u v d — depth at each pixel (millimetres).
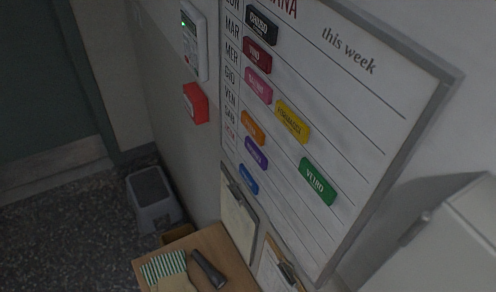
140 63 1719
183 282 1039
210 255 1133
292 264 735
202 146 1107
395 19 292
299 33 406
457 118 271
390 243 406
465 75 250
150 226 1920
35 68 1648
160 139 2009
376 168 365
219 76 698
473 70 246
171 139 1635
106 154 2308
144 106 2063
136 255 1853
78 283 1718
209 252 1140
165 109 1502
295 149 518
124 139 2163
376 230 423
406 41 279
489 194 243
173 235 1847
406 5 278
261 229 847
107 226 1963
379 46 304
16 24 1465
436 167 307
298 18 398
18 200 2039
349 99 367
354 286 521
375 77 322
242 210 903
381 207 399
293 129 483
